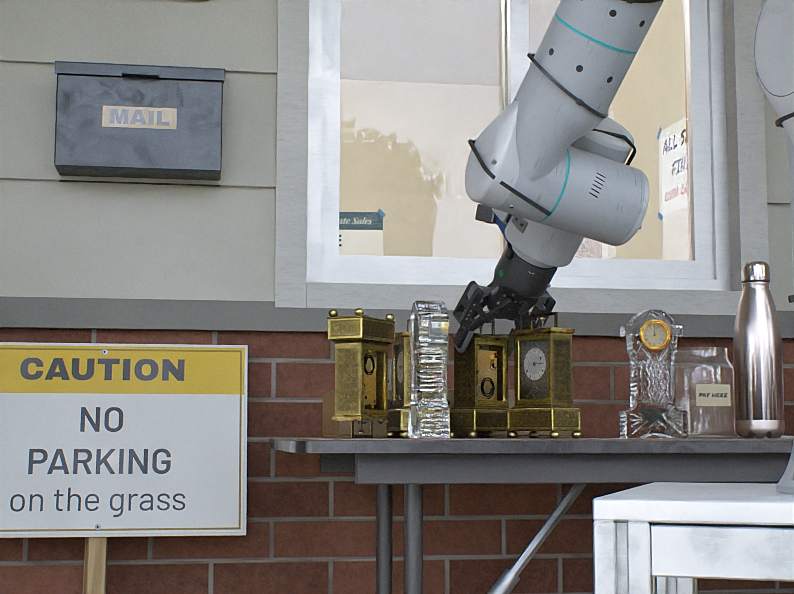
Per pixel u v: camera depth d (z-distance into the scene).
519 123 1.453
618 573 0.896
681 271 2.335
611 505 0.895
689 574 0.876
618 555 0.897
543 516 2.192
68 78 2.067
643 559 0.885
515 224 1.649
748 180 2.313
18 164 2.121
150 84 2.087
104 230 2.137
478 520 2.174
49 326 2.075
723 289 2.332
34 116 2.138
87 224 2.134
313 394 2.152
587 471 1.612
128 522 1.970
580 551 2.196
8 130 2.128
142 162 2.071
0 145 2.121
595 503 0.899
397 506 2.154
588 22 1.384
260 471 2.124
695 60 2.385
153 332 2.120
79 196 2.140
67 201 2.135
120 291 2.125
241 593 2.098
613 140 1.563
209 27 2.201
